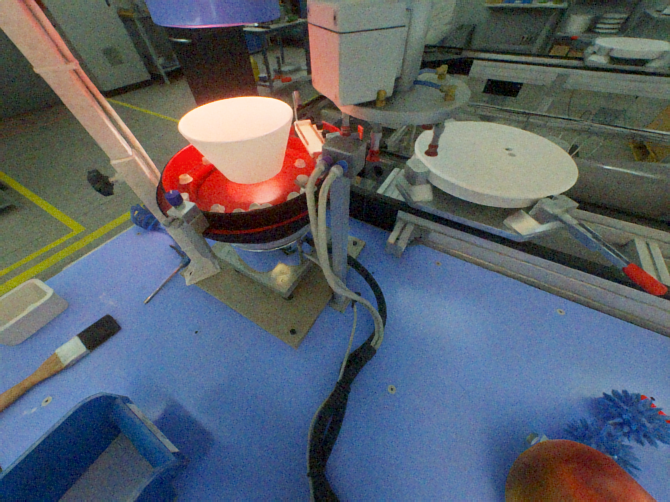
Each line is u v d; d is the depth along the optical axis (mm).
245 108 368
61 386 433
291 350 466
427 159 517
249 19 255
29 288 520
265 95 3821
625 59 1338
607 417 373
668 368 437
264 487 344
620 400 366
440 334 482
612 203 1084
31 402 418
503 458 360
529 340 471
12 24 220
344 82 212
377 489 341
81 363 458
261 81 3504
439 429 383
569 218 409
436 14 2114
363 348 448
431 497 335
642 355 451
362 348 448
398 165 777
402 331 487
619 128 1407
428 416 394
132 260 619
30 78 3360
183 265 592
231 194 371
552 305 519
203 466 360
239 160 297
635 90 1335
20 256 1703
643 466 353
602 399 381
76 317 519
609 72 1335
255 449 371
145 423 333
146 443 323
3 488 271
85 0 3250
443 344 469
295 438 379
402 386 423
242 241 319
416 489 340
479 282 559
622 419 355
